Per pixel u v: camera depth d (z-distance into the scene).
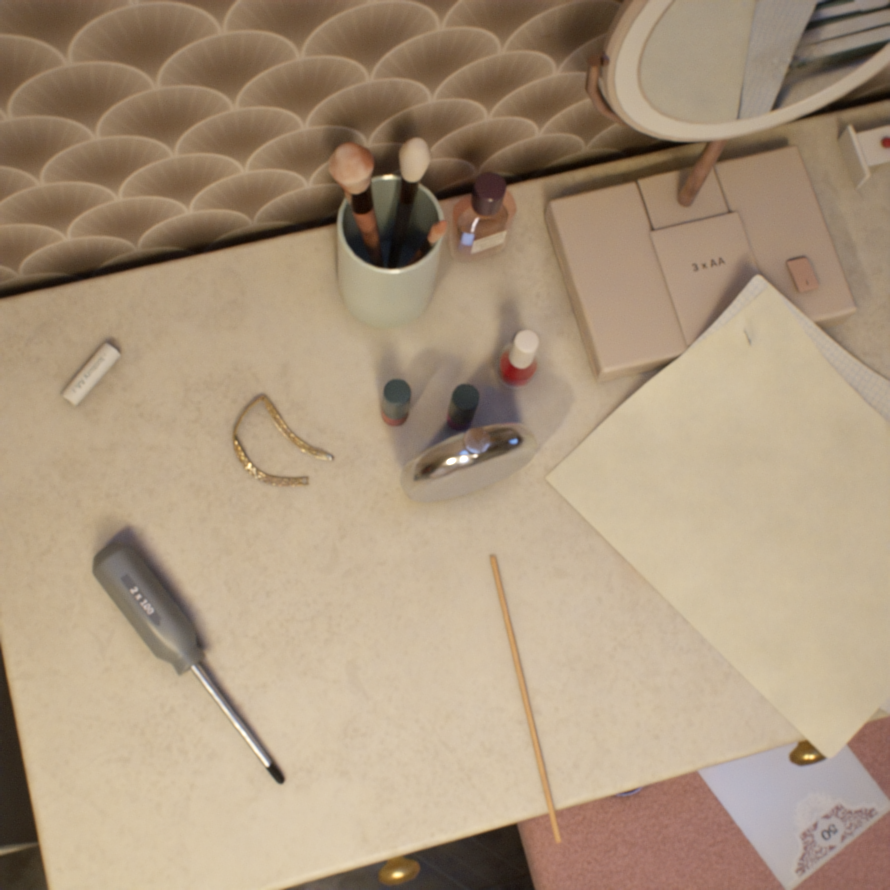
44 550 0.954
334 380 0.998
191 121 0.866
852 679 0.962
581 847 1.215
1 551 0.952
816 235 1.019
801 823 1.231
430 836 0.920
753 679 0.960
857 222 1.057
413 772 0.930
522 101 0.961
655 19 0.748
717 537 0.984
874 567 0.986
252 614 0.951
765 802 1.234
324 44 0.821
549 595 0.967
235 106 0.863
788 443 1.006
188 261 1.015
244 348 1.001
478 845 1.653
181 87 0.824
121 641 0.941
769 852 1.223
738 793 1.235
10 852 1.619
